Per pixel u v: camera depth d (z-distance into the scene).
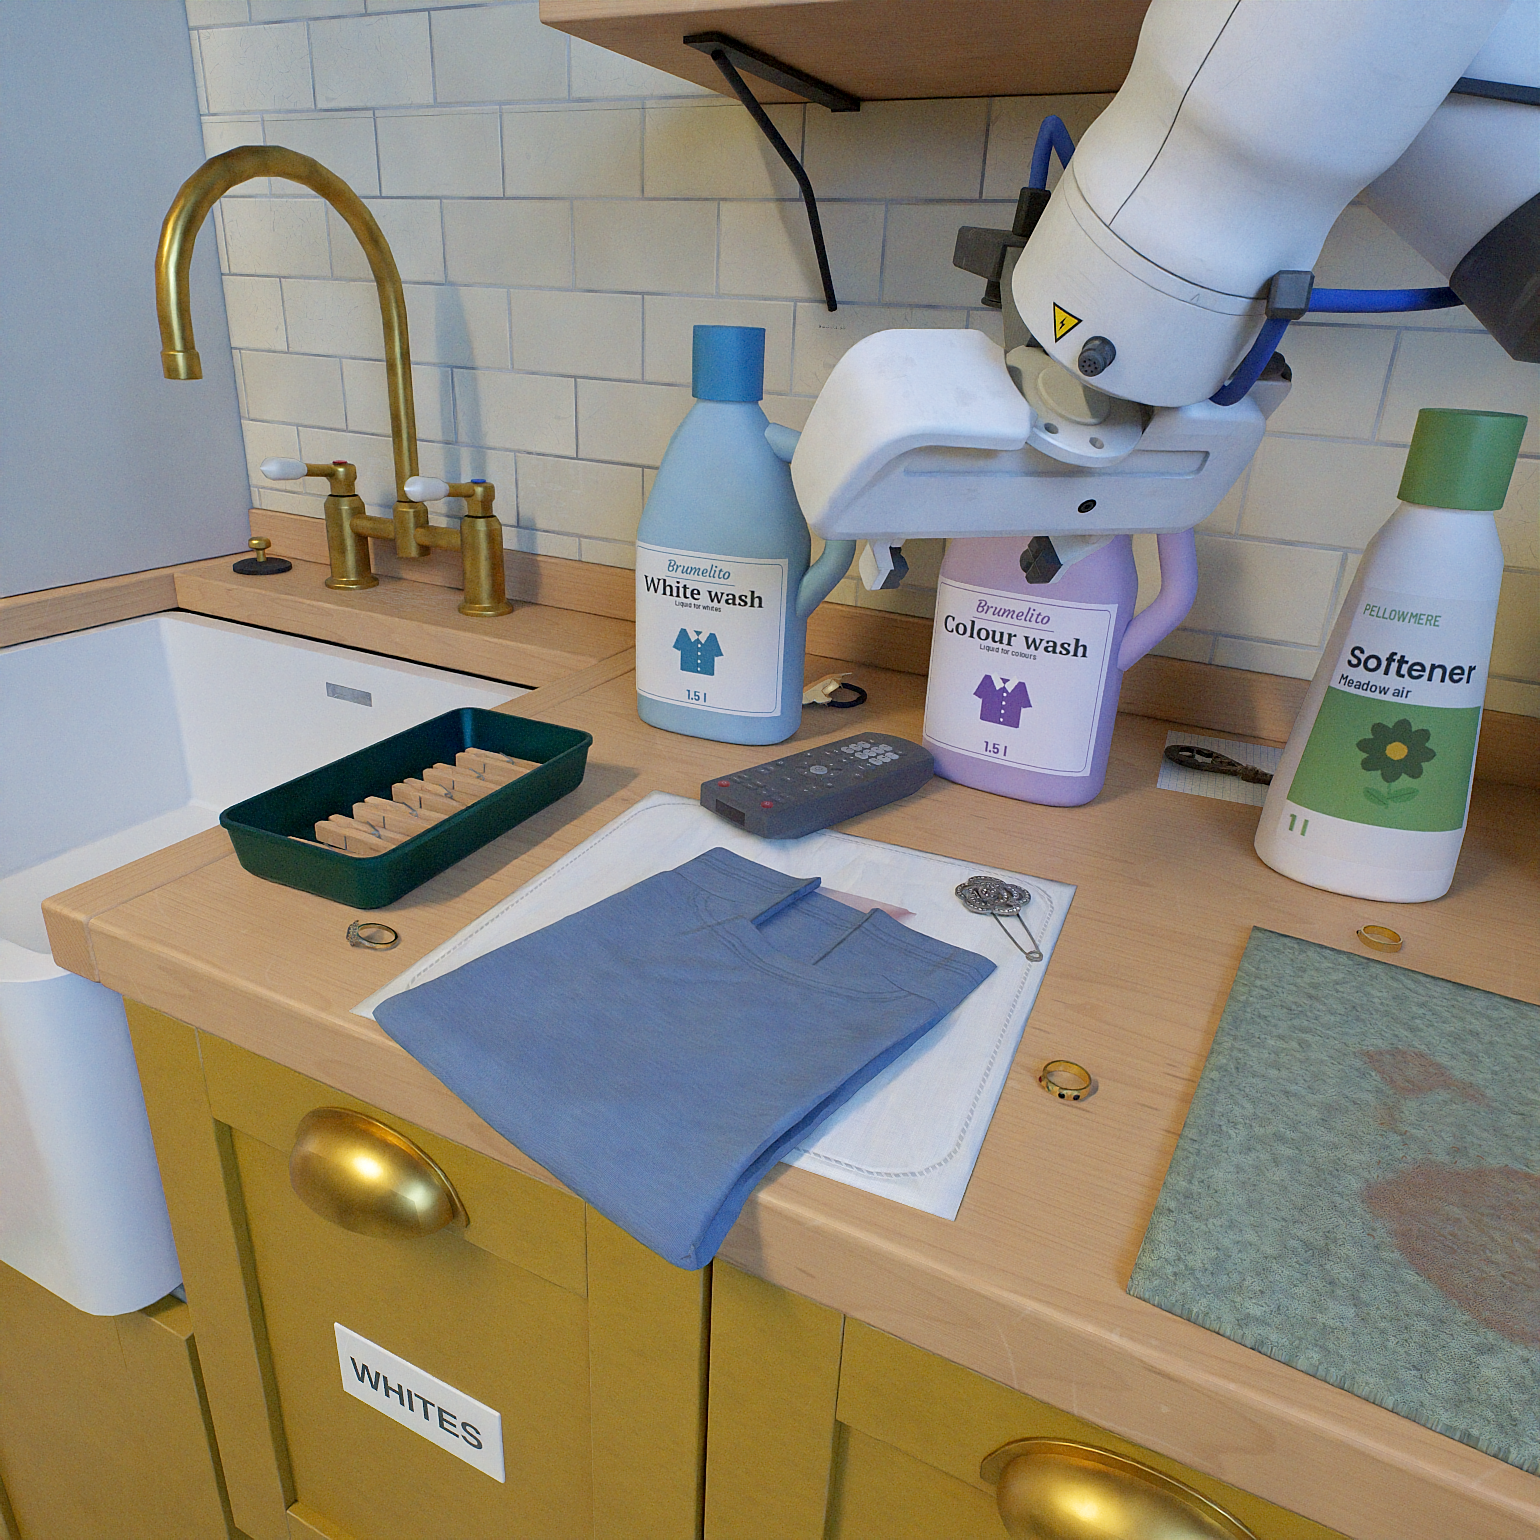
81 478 1.093
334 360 1.149
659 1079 0.424
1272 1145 0.416
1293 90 0.293
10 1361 0.814
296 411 1.196
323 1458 0.635
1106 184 0.341
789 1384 0.420
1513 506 0.736
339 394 1.161
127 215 1.081
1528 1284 0.362
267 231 1.133
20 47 0.968
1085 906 0.592
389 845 0.590
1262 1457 0.328
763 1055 0.442
